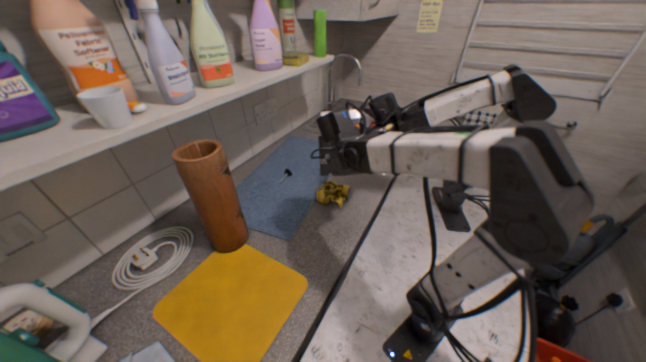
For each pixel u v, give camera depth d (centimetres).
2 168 32.2
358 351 46.7
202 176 51.7
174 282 61.1
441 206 76.6
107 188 63.3
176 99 50.2
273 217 78.6
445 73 133.1
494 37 115.1
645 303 93.2
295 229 74.5
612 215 123.6
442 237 68.9
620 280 106.8
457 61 127.4
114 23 55.0
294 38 92.8
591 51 102.3
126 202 68.4
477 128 27.6
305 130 130.9
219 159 53.2
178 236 72.1
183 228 75.0
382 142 35.7
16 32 43.8
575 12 98.7
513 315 52.0
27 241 52.4
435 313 39.9
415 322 46.8
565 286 139.6
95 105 38.5
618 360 95.8
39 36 39.0
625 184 120.4
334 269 64.0
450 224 71.5
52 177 53.4
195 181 52.0
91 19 42.5
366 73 154.9
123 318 54.2
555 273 131.4
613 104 107.5
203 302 56.8
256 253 67.7
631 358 91.3
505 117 56.0
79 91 44.3
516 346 47.4
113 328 52.6
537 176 20.6
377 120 67.1
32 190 51.3
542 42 108.0
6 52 37.2
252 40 69.5
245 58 89.8
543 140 24.0
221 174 54.7
